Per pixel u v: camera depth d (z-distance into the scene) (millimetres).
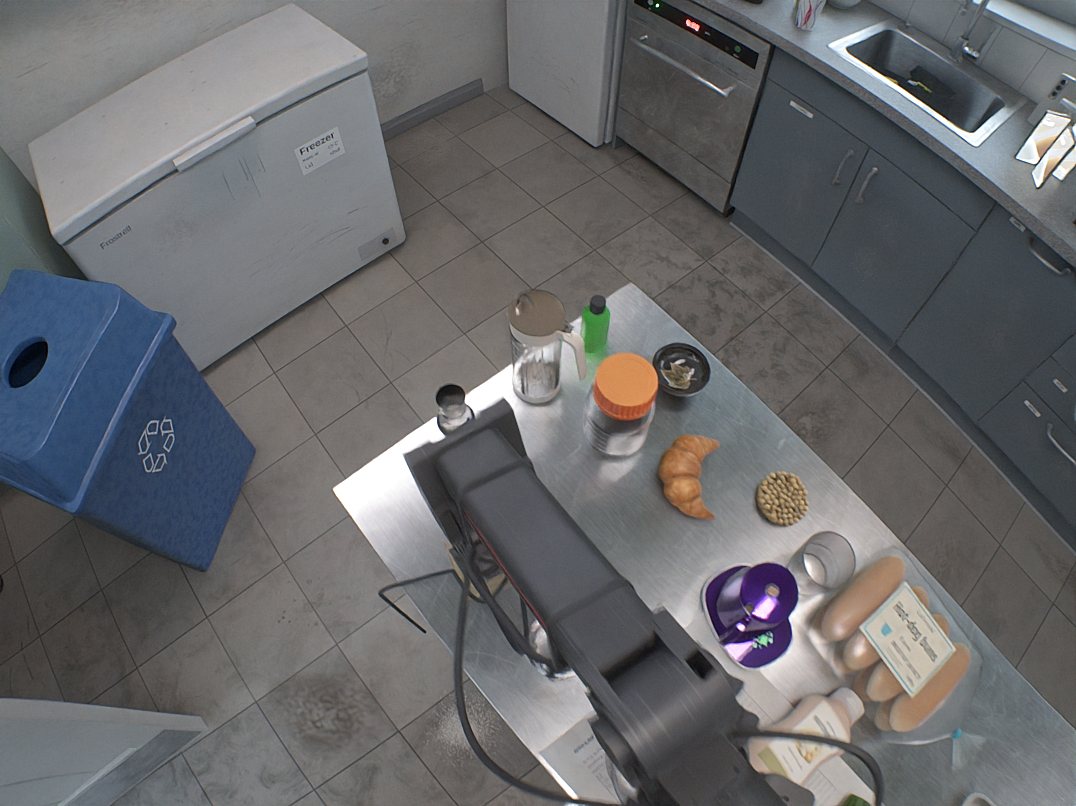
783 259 2269
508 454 432
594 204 2440
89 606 1669
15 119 1492
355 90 1668
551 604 348
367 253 2206
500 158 2577
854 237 1847
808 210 1946
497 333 2145
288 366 2089
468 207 2435
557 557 369
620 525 899
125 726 1144
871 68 1641
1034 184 1292
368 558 1776
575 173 2529
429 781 1477
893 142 1513
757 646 795
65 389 1084
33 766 990
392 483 932
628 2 1952
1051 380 1455
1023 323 1455
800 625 821
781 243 2144
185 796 1415
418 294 2228
